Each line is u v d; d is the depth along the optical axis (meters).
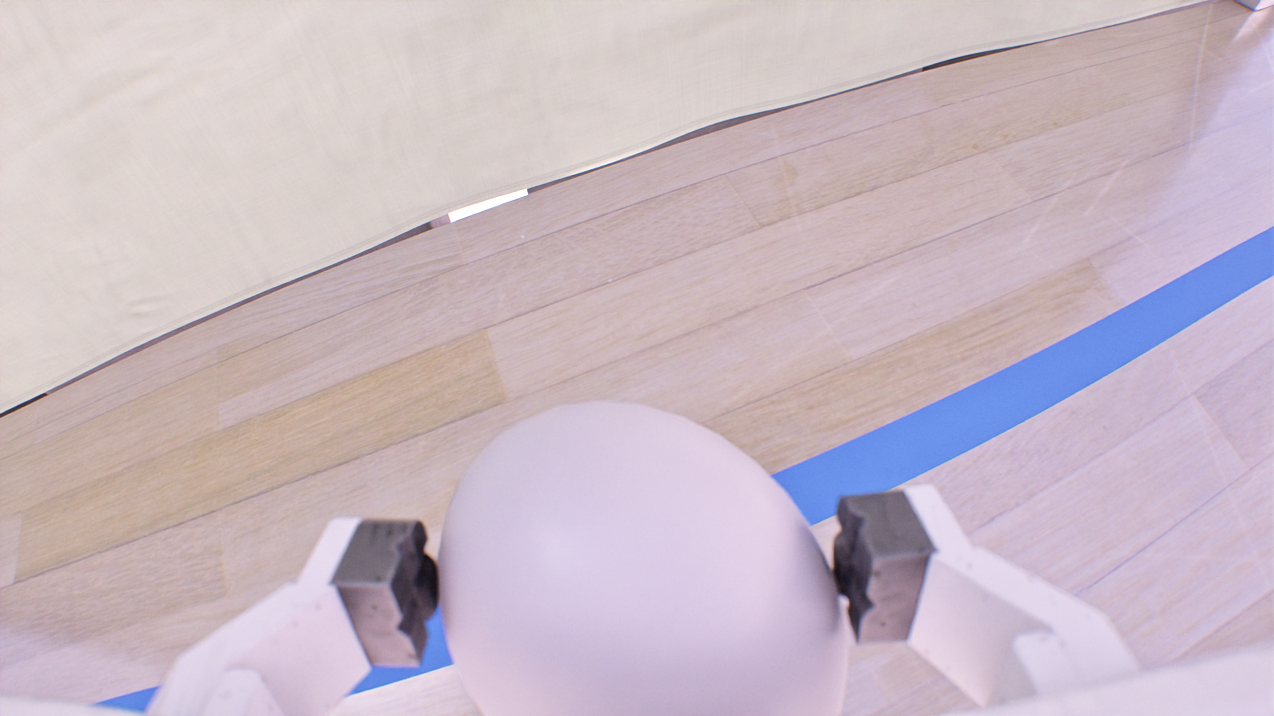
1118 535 0.255
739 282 0.356
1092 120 0.402
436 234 0.402
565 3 0.323
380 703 0.256
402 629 0.091
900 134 0.408
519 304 0.365
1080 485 0.271
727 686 0.080
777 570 0.089
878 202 0.377
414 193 0.389
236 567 0.296
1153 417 0.282
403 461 0.320
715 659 0.080
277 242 0.371
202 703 0.065
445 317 0.366
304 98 0.312
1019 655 0.065
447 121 0.359
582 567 0.084
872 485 0.287
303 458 0.327
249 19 0.268
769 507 0.097
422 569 0.103
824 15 0.381
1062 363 0.306
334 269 0.398
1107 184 0.368
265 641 0.076
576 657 0.081
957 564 0.081
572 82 0.363
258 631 0.076
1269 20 0.459
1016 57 0.446
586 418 0.104
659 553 0.085
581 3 0.326
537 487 0.093
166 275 0.355
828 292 0.346
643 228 0.385
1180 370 0.293
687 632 0.081
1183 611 0.231
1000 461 0.284
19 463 0.345
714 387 0.323
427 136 0.362
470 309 0.367
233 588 0.290
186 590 0.291
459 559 0.095
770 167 0.402
